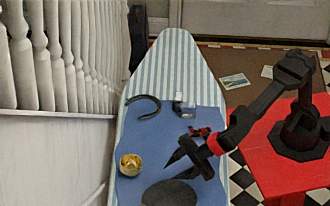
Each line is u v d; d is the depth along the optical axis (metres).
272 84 2.006
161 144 2.224
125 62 3.002
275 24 4.080
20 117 0.907
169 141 2.236
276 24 4.079
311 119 2.261
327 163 2.298
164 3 4.009
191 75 2.496
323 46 4.124
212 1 3.988
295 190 2.203
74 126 1.442
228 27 4.107
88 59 1.837
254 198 3.207
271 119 2.453
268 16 4.043
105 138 2.194
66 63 1.410
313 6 3.985
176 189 2.064
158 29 4.113
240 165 3.366
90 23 1.753
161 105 2.350
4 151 0.826
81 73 1.584
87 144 1.698
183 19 4.080
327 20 4.047
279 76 2.011
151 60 2.555
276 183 2.223
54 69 1.273
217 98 2.405
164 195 2.043
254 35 4.139
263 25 4.088
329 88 3.829
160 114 2.332
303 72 2.004
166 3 4.009
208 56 3.997
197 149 1.979
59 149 1.254
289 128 2.295
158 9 4.039
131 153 2.189
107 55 2.251
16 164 0.897
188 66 2.535
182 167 2.151
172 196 2.042
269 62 3.974
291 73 2.022
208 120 2.318
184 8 4.027
